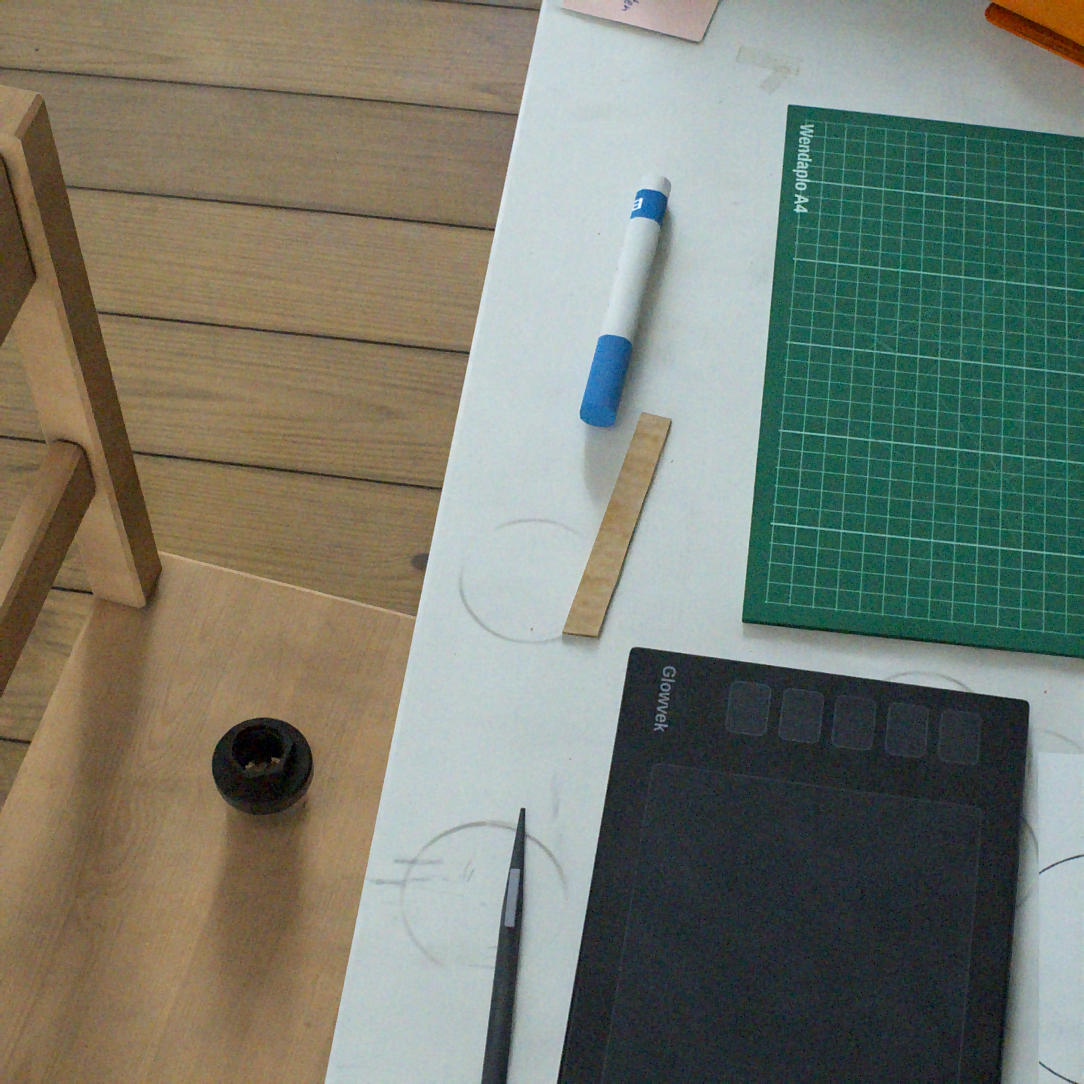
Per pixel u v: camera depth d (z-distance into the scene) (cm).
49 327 111.6
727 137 114.3
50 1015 120.2
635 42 117.8
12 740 179.6
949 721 95.7
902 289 108.7
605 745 96.2
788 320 107.7
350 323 201.3
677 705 96.2
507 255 110.2
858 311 108.0
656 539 101.6
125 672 131.4
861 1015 88.8
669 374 106.4
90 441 119.5
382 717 129.8
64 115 215.0
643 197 110.2
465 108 214.9
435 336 200.5
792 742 95.2
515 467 103.7
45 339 112.6
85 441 119.6
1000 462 103.4
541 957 91.2
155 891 124.1
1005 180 112.4
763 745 95.2
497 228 111.3
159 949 122.3
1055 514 101.9
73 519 120.9
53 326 111.4
